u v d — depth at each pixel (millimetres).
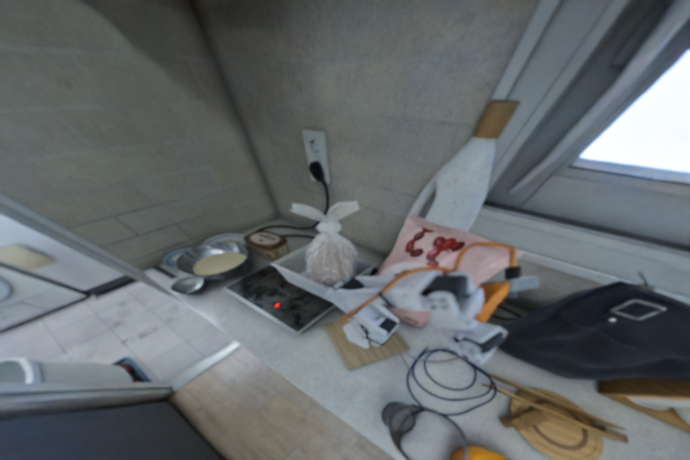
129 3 303
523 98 236
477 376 380
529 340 340
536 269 398
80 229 426
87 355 1213
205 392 1088
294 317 413
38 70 289
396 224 496
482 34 215
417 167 361
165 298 1527
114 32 309
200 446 870
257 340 421
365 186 453
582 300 258
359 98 322
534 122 246
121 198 438
